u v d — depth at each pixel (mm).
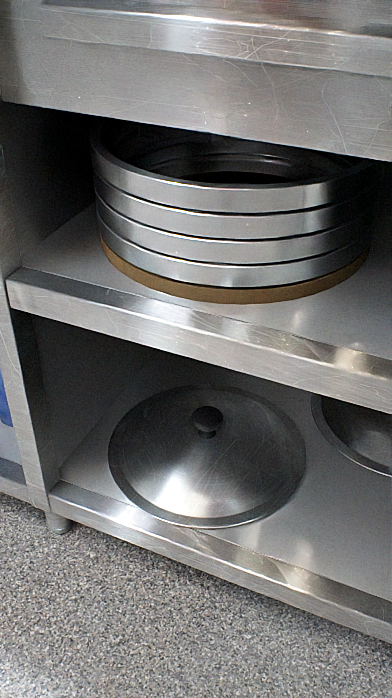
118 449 912
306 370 571
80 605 851
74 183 759
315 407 979
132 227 624
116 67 528
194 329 599
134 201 605
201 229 587
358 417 937
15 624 829
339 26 424
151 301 634
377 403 559
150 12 459
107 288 653
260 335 591
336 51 421
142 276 651
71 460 907
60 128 708
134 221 622
